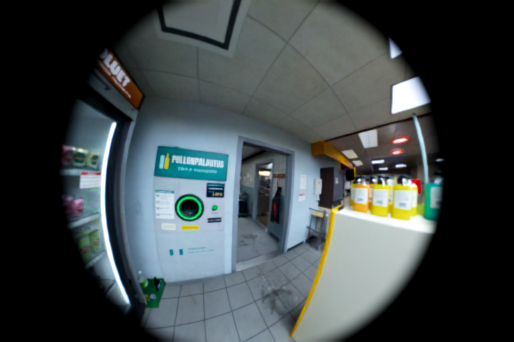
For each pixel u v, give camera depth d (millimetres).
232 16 238
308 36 306
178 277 733
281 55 462
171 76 580
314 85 656
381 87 411
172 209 808
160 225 736
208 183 984
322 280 351
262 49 435
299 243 1756
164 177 792
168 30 240
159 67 466
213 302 629
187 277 779
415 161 2082
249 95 899
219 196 1030
